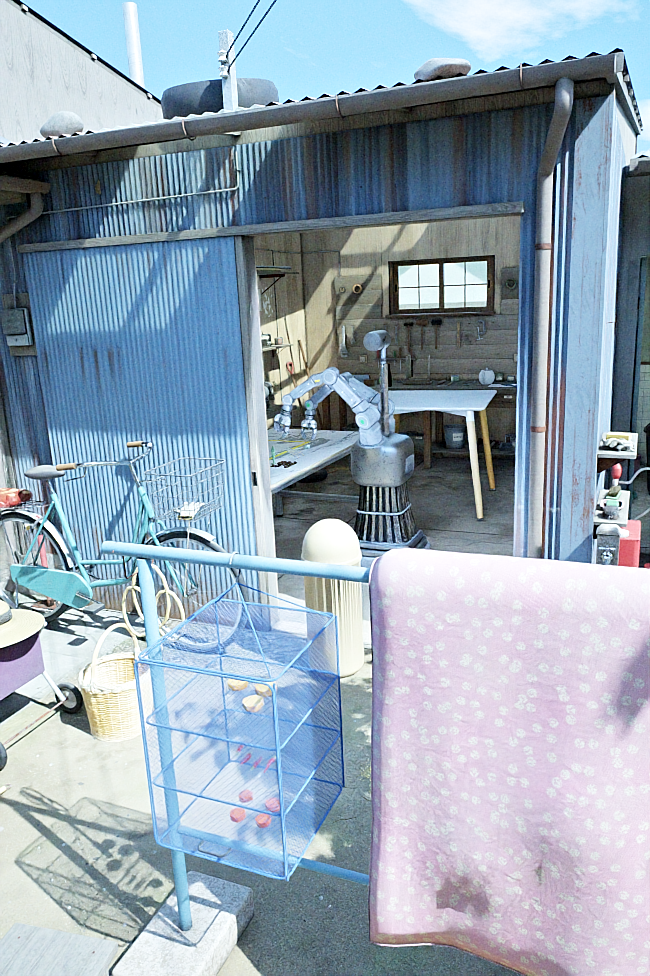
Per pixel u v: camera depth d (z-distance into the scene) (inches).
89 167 149.69
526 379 127.68
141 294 149.98
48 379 164.76
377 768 62.32
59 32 185.48
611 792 53.61
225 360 146.40
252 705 67.04
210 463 154.07
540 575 54.30
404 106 108.79
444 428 300.20
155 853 97.55
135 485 162.97
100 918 87.67
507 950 61.44
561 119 102.09
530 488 129.91
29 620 124.29
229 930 81.29
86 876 94.19
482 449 296.38
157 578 167.21
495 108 119.20
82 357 159.67
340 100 110.29
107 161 148.18
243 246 139.71
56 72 184.13
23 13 173.89
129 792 109.90
